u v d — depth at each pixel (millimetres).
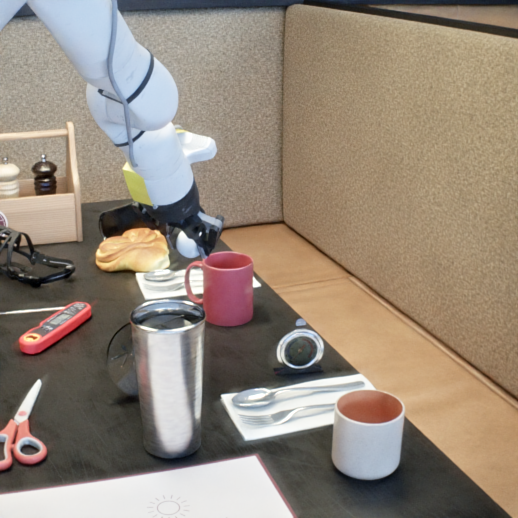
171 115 929
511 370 1591
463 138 1680
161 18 2421
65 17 778
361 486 887
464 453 1437
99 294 1424
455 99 1699
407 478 898
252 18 2509
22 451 957
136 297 1412
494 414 1560
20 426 993
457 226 1729
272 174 2657
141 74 875
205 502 864
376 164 2049
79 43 798
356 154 2148
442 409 1591
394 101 1937
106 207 1911
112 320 1322
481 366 1697
